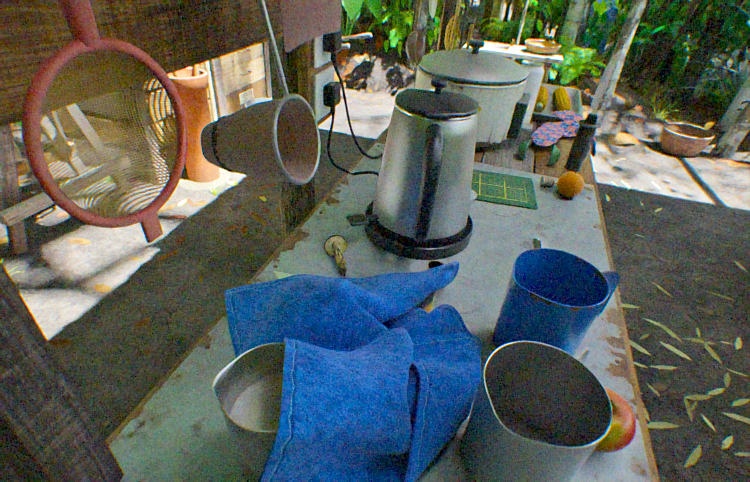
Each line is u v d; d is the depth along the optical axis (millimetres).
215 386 344
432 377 416
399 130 591
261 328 493
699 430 1363
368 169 899
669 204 2587
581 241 732
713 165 3116
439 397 405
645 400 1437
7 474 1126
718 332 1725
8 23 323
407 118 575
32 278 1711
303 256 647
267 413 373
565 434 398
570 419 391
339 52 4169
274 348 385
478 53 982
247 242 1998
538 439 428
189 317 1598
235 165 389
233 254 1919
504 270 653
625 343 549
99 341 1482
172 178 304
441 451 415
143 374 1387
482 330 549
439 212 627
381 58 4093
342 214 750
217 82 2610
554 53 3236
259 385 395
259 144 357
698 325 1749
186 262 1853
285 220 954
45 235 1939
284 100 357
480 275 639
